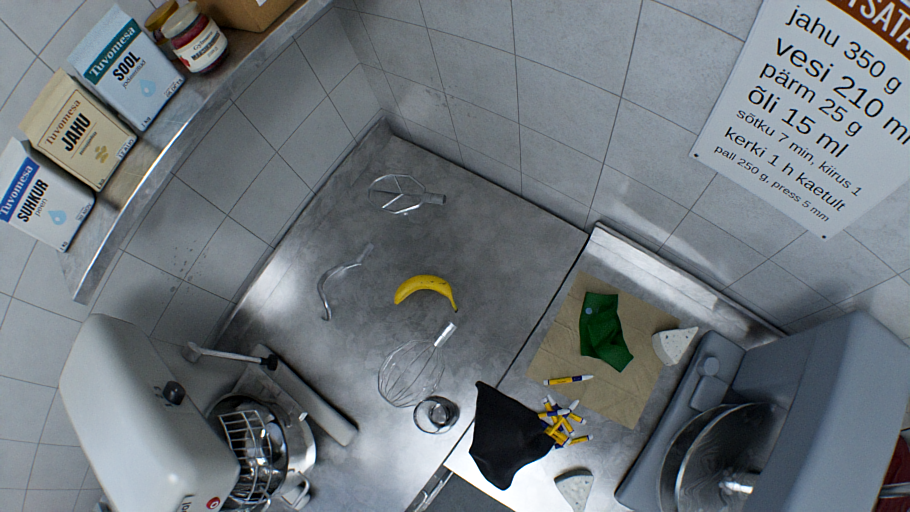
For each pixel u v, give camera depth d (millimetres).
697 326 899
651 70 498
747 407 620
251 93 756
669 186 691
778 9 286
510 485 812
